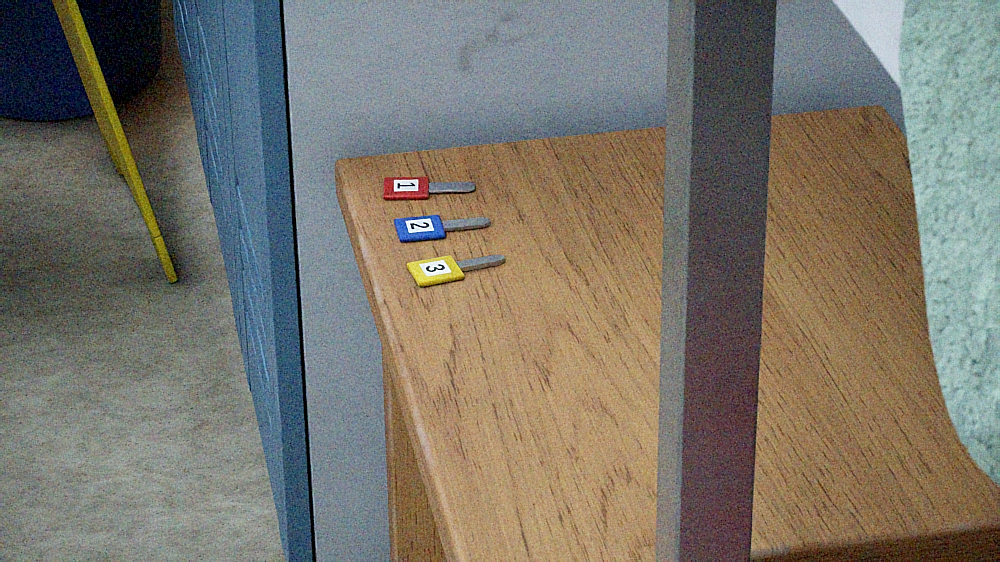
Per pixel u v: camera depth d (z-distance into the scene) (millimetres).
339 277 1554
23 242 2310
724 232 933
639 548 1152
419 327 1322
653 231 1409
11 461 2002
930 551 1167
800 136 1507
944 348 507
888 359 1289
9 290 2235
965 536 1167
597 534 1161
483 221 1416
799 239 1399
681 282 943
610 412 1250
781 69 1542
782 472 1203
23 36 2467
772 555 1151
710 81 901
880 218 1418
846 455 1215
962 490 1188
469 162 1484
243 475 1981
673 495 995
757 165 922
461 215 1428
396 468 1549
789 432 1232
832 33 1536
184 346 2149
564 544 1155
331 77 1486
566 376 1279
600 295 1349
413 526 1573
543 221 1420
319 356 1579
